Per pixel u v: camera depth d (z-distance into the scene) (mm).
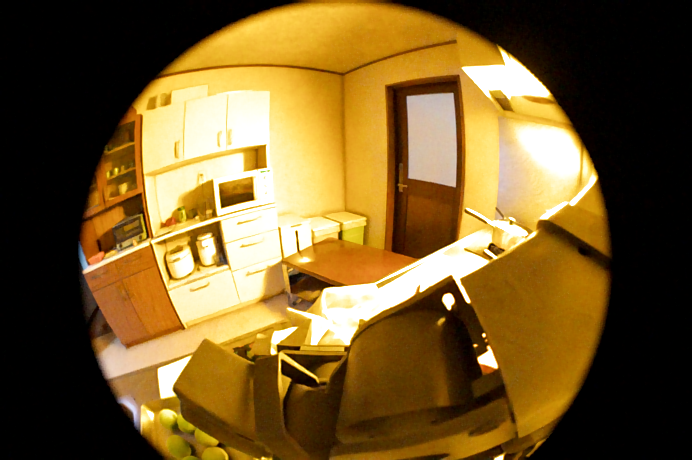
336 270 1520
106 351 898
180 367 289
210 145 1189
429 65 1049
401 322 73
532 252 50
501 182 1091
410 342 63
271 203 1651
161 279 1223
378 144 1884
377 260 1648
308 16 622
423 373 51
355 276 1445
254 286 1787
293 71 1495
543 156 739
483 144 1088
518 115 744
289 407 89
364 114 1857
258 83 1376
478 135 1086
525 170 897
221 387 80
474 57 383
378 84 1540
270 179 1532
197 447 162
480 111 972
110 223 963
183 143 1042
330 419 89
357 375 64
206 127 1095
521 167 915
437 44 855
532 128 714
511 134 868
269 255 1779
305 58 1305
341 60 1411
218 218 1391
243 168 1723
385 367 59
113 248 1007
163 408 196
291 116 1770
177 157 1051
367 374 61
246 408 77
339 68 1626
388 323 75
